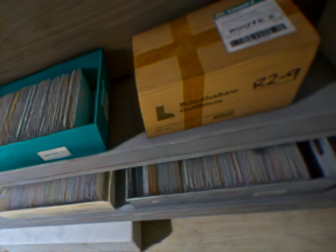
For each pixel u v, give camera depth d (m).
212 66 0.398
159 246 1.232
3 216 1.116
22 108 0.665
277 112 0.455
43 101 0.634
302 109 0.438
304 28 0.358
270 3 0.413
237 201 0.776
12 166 0.683
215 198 0.771
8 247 1.420
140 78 0.460
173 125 0.510
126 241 1.072
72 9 0.557
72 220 0.968
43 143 0.559
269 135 0.426
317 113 0.380
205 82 0.410
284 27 0.375
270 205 0.694
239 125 0.475
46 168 0.596
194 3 0.527
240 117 0.481
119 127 0.612
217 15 0.457
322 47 0.470
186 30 0.474
